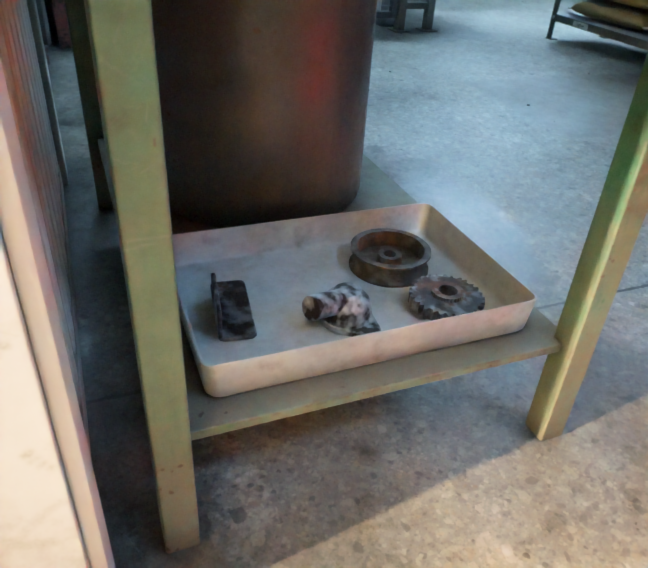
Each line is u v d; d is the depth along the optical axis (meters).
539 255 1.228
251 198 0.890
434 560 0.658
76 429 0.435
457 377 0.906
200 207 0.913
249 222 0.911
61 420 0.420
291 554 0.653
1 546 0.451
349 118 0.902
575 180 1.565
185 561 0.639
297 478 0.736
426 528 0.690
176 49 0.798
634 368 0.950
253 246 0.850
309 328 0.727
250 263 0.839
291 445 0.778
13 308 0.355
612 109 2.116
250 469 0.743
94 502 0.487
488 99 2.121
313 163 0.889
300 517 0.692
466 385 0.893
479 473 0.760
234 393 0.628
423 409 0.846
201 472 0.734
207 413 0.608
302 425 0.808
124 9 0.359
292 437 0.789
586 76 2.483
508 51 2.778
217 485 0.720
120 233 0.434
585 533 0.698
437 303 0.752
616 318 1.060
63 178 1.345
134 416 0.802
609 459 0.792
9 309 0.355
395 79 2.260
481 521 0.702
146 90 0.388
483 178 1.537
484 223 1.330
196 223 0.932
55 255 0.739
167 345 0.499
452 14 3.493
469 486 0.742
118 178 0.411
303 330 0.723
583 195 1.489
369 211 0.896
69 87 1.935
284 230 0.857
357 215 0.891
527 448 0.799
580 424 0.842
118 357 0.895
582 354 0.735
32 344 0.382
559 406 0.779
